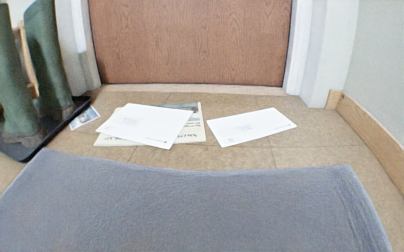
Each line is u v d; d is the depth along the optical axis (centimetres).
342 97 46.9
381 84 30.2
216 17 54.8
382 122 29.8
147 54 63.2
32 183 22.5
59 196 22.2
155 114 47.9
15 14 39.2
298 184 26.7
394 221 15.6
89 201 22.9
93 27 57.9
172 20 56.2
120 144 36.8
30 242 12.7
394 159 23.7
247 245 18.6
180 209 23.6
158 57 63.6
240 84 66.5
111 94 62.7
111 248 16.8
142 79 68.7
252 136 40.3
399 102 24.3
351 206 20.7
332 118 46.6
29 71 48.5
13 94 24.9
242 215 22.7
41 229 15.6
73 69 57.5
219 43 59.4
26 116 28.9
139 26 57.7
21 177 22.7
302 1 44.3
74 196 23.0
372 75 33.4
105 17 55.8
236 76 65.1
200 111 49.9
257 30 55.7
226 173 29.9
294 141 38.2
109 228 19.5
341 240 16.3
